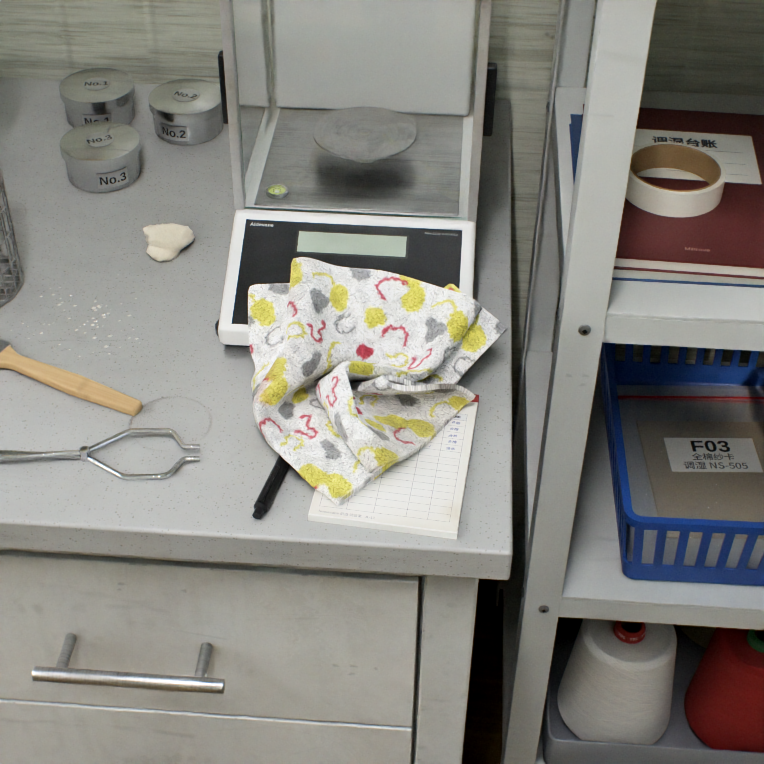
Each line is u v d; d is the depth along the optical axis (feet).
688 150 3.821
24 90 4.504
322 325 3.201
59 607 3.299
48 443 3.139
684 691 5.278
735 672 4.771
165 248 3.719
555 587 4.183
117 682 3.254
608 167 3.153
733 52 4.389
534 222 4.896
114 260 3.729
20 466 3.077
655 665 4.751
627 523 4.080
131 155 3.971
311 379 3.172
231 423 3.202
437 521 2.927
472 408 3.223
